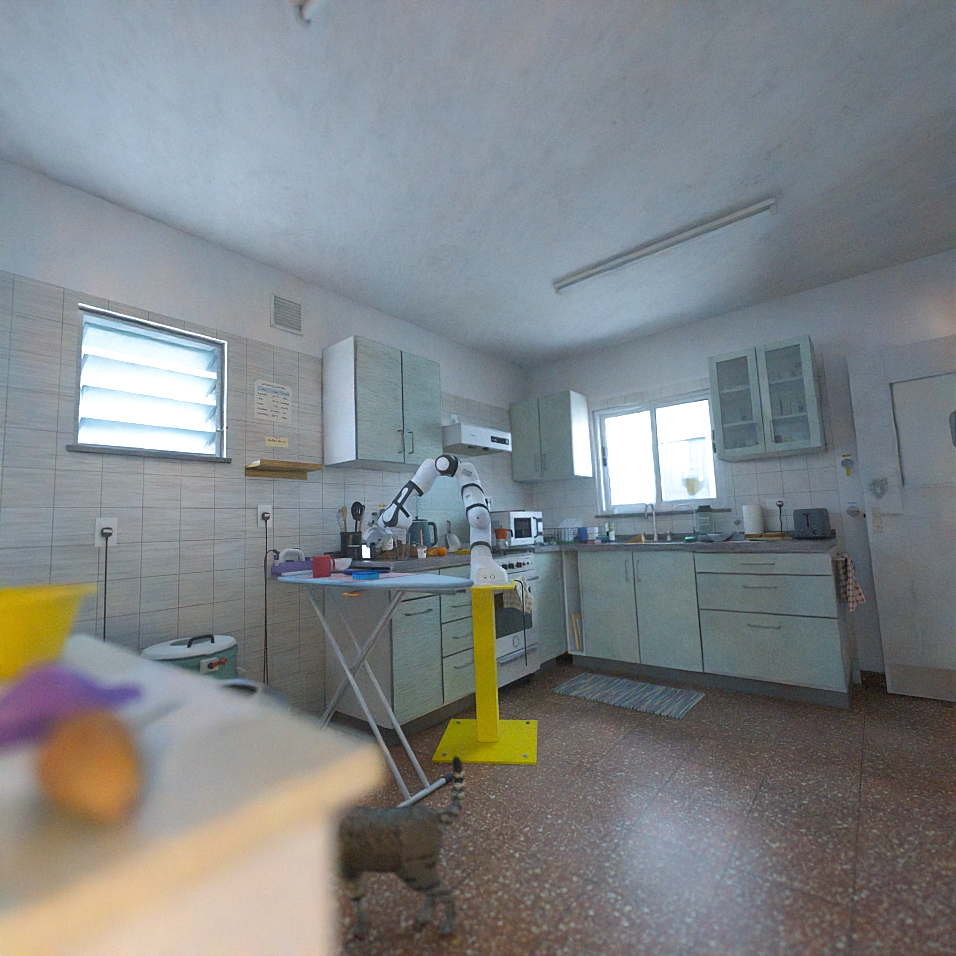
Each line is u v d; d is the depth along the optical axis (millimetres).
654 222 2468
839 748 2200
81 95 1639
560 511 4386
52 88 1610
